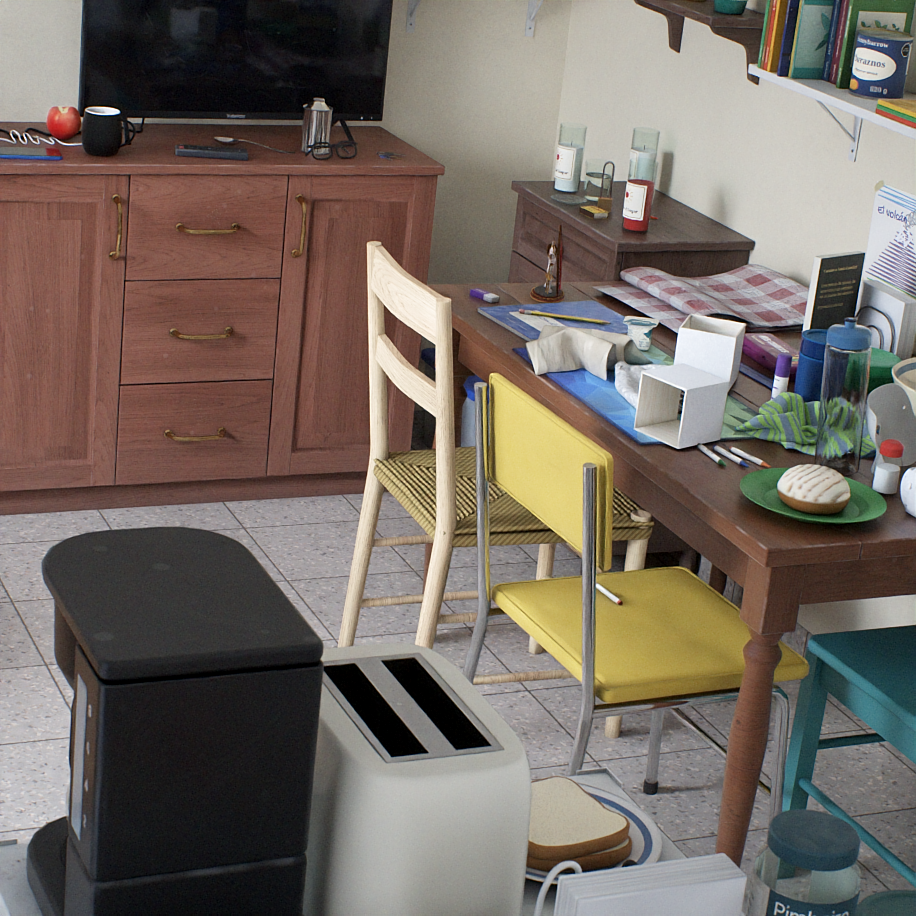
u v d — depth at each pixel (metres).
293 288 4.957
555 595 3.647
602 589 3.672
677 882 1.670
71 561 1.750
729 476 3.422
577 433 3.277
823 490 3.273
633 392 3.694
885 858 3.470
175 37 4.884
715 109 4.818
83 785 1.653
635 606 3.637
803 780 3.677
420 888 1.728
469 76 5.380
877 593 3.339
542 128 5.512
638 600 3.663
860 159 4.323
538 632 3.529
